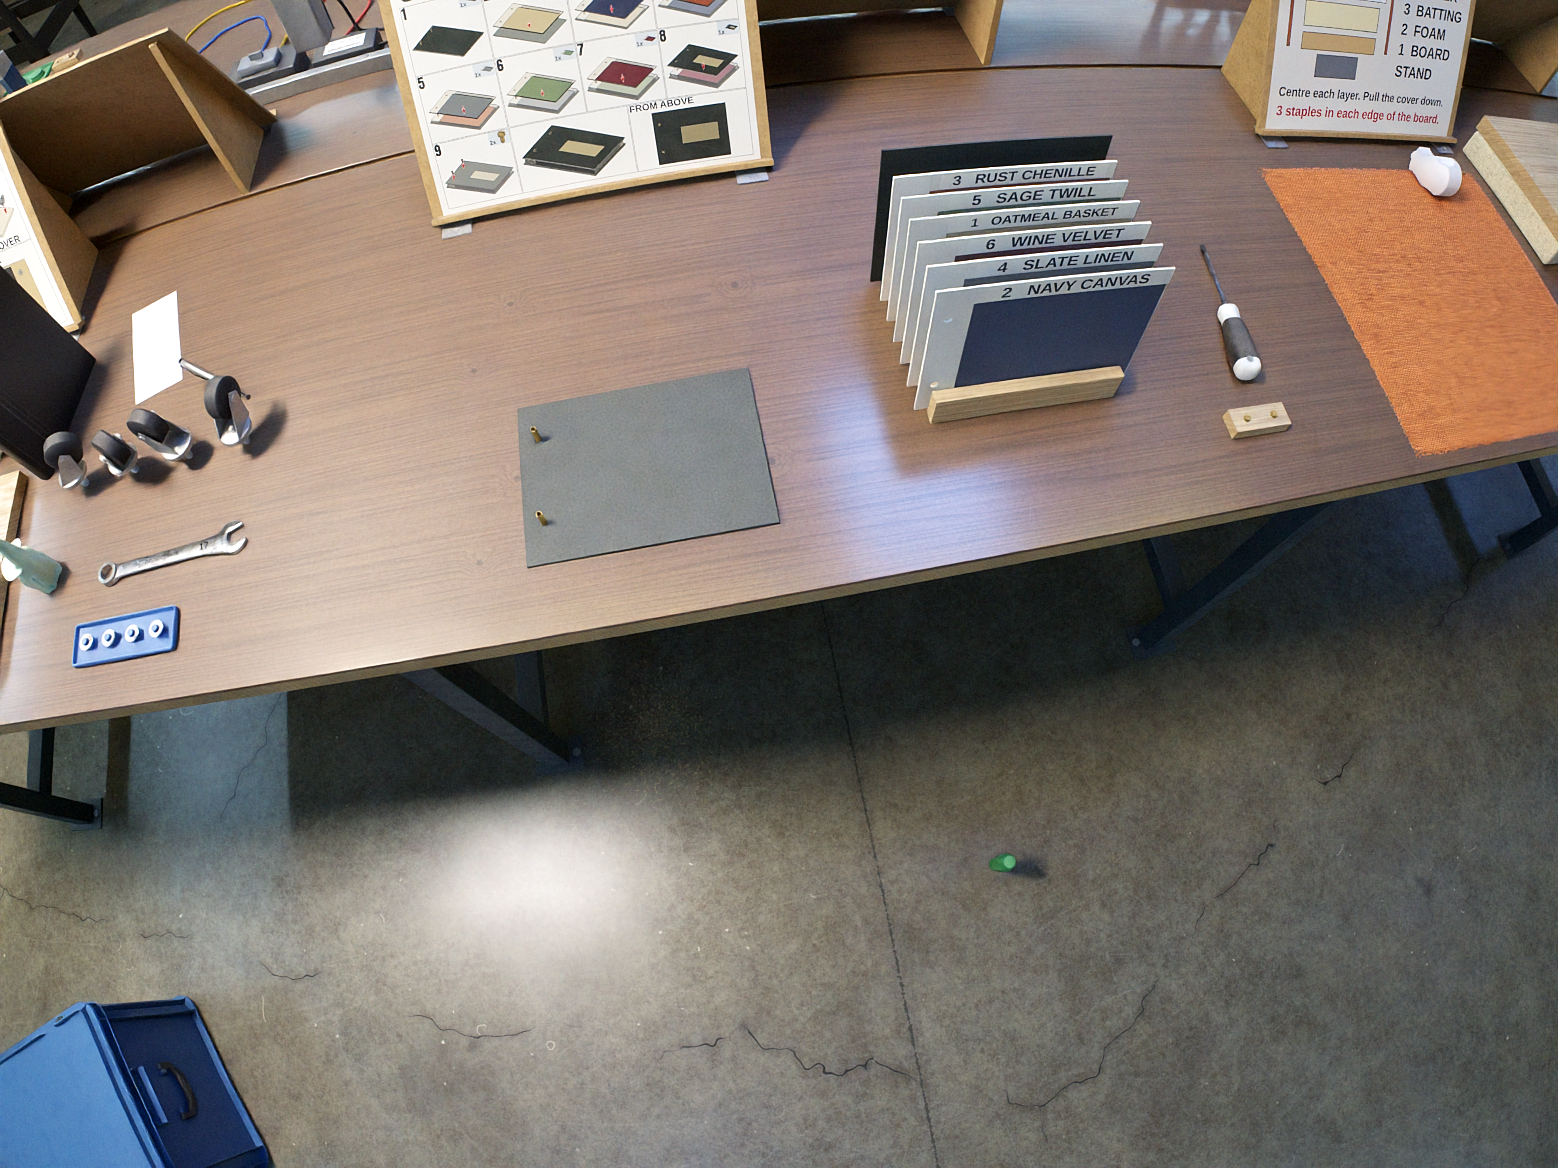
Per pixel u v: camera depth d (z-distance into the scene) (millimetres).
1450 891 1465
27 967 1405
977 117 1104
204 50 1252
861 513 868
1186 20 1227
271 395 937
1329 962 1429
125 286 1023
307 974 1445
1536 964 1382
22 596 838
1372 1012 1382
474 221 1035
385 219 1043
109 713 801
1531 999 1353
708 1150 1338
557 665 1694
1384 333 966
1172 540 1788
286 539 863
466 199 1015
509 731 1295
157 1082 1165
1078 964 1458
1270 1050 1370
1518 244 1049
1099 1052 1392
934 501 873
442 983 1450
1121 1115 1342
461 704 1116
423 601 835
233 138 1035
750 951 1482
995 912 1502
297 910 1494
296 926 1481
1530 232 1043
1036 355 854
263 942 1465
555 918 1503
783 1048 1412
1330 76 1051
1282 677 1663
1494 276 1017
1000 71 1148
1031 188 800
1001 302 771
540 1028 1423
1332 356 950
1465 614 1708
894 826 1568
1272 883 1499
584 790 1598
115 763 1597
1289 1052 1366
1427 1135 1266
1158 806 1569
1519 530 1734
